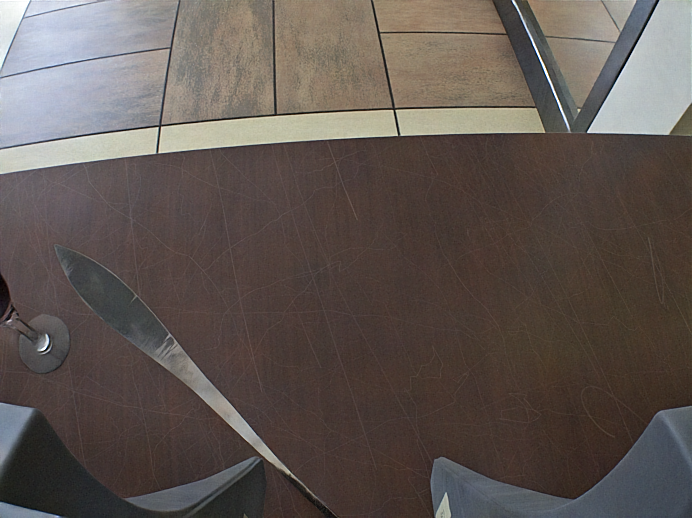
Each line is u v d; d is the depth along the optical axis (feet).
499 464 1.213
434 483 0.474
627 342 1.363
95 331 1.292
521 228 1.495
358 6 5.428
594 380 1.313
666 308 1.413
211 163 1.529
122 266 1.375
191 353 1.289
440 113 4.827
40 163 4.382
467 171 1.567
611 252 1.481
